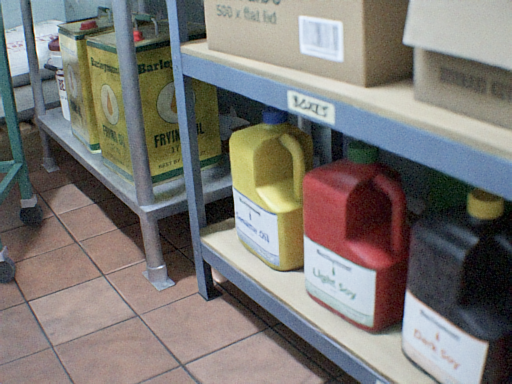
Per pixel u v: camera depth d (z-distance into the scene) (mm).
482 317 759
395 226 921
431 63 708
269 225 1125
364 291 944
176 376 1134
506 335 742
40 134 2082
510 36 585
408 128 705
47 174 2093
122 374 1140
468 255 744
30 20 1917
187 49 1114
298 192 1111
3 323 1295
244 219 1208
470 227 759
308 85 845
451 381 809
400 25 814
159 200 1377
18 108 2198
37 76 1998
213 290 1392
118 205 1835
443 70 696
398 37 818
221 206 1791
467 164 644
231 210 1764
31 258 1563
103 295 1397
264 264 1187
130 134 1285
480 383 770
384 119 735
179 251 1573
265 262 1177
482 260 760
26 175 1662
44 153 2111
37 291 1416
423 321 839
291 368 1142
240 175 1173
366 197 940
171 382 1118
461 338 771
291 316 1065
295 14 869
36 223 1724
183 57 1131
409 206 1388
